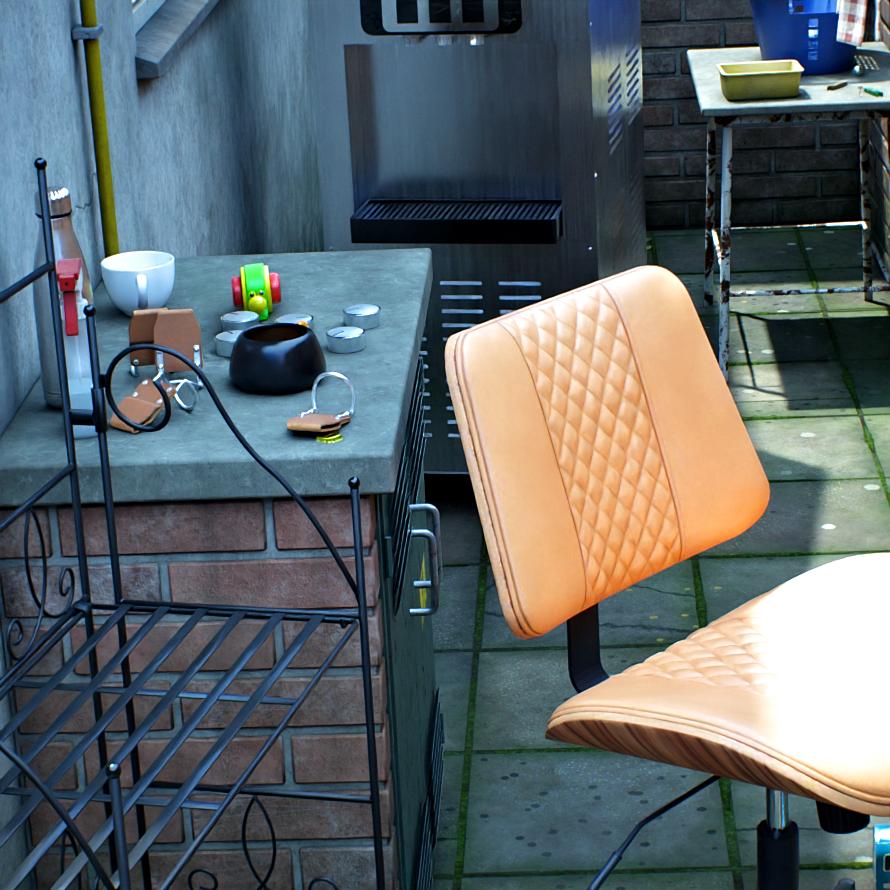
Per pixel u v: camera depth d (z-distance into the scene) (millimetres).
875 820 3730
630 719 2701
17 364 3028
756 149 6985
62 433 2906
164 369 3054
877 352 5896
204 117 4598
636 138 5227
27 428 2930
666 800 3824
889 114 5520
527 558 2850
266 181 5466
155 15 4212
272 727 2923
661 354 3078
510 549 2838
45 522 2845
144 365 3087
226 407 2967
